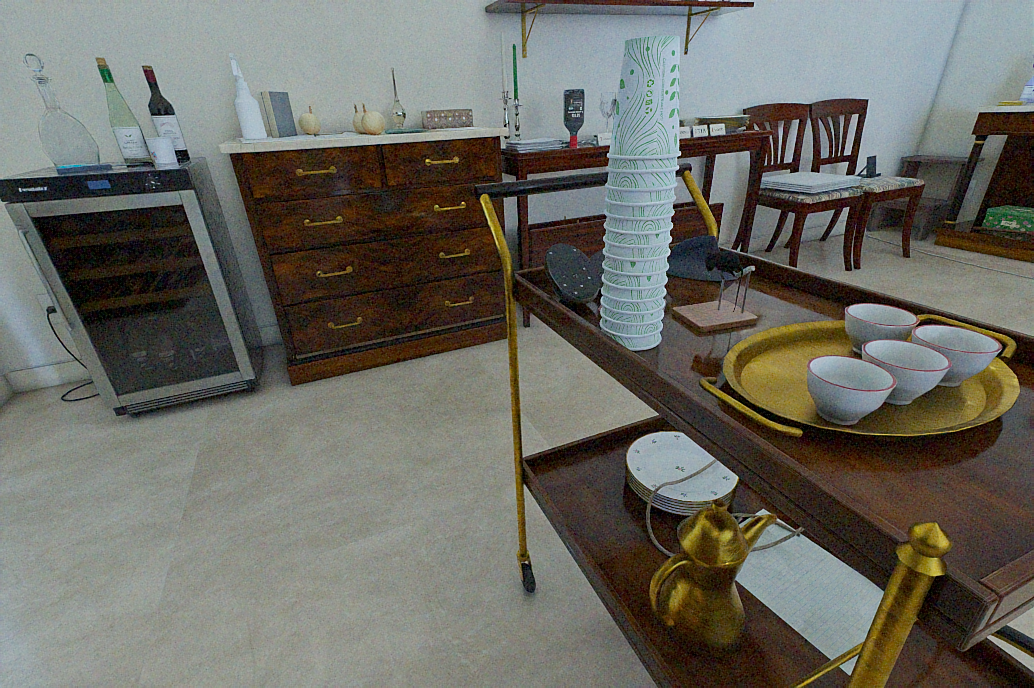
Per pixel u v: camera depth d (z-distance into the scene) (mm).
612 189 549
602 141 2190
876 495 383
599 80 2494
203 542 1278
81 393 2006
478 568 1167
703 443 459
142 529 1330
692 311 700
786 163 3017
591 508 919
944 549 275
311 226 1790
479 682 940
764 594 750
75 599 1148
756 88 2887
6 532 1347
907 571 291
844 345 599
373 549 1231
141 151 1719
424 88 2192
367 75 2087
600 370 1993
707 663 664
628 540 849
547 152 2074
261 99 1977
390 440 1631
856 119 3295
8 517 1397
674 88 500
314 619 1071
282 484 1461
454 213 1980
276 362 2180
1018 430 447
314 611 1088
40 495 1471
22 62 1690
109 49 1757
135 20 1754
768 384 527
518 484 993
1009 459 414
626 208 546
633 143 516
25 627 1093
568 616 1050
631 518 893
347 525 1306
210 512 1373
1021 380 520
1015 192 3201
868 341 503
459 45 2181
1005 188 3240
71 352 2062
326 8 1947
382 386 1951
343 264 1886
